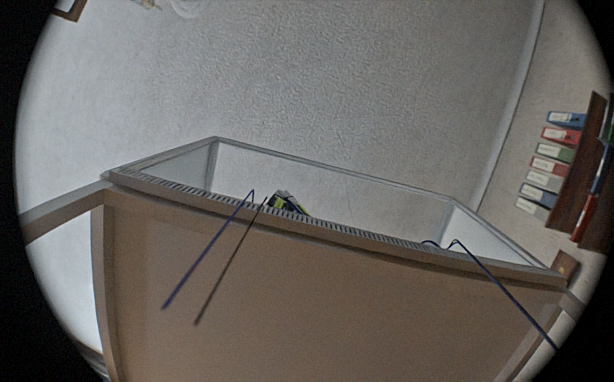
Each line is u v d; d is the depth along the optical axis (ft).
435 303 2.322
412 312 2.343
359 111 7.854
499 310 2.349
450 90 7.696
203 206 2.044
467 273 2.188
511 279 2.245
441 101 7.768
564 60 5.926
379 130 7.969
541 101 6.572
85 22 7.279
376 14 7.272
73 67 7.582
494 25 7.264
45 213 1.410
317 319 2.362
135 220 2.171
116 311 2.397
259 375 2.535
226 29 7.385
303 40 7.444
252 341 2.431
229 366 2.514
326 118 7.906
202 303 2.342
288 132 8.004
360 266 2.079
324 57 7.539
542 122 6.406
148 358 2.530
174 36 7.421
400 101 7.782
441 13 7.232
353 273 2.254
